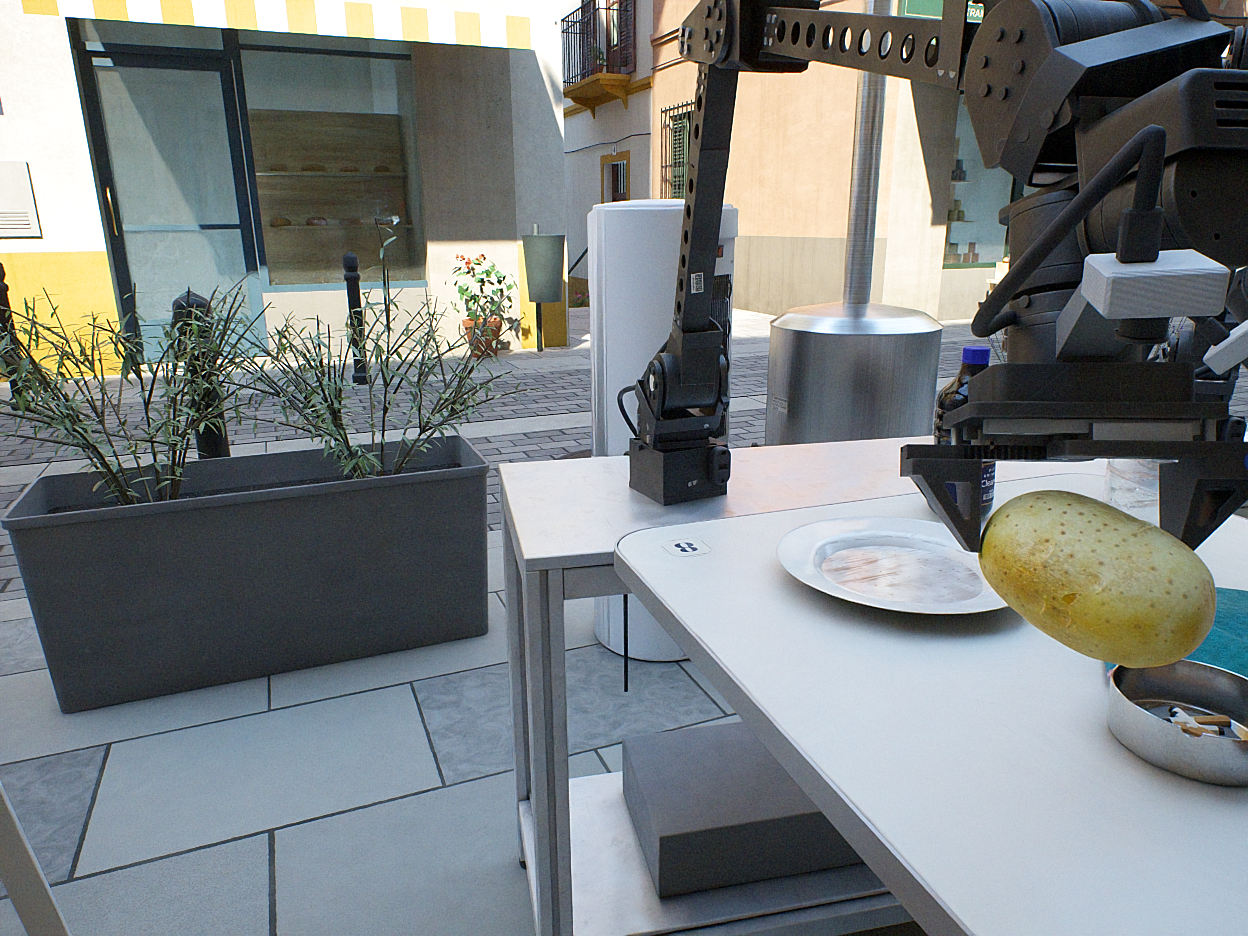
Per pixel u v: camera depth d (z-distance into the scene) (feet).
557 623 2.953
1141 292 0.920
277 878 4.474
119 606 5.903
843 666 1.806
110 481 6.596
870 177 6.223
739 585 2.210
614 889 3.743
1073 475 3.133
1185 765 1.427
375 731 5.761
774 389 6.636
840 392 6.176
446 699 6.141
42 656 6.794
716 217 2.929
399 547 6.564
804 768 1.509
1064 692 1.701
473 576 6.882
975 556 2.280
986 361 2.560
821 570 2.255
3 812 1.793
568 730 5.757
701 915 3.600
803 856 3.794
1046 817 1.347
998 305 1.077
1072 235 1.249
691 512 3.292
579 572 2.923
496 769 5.352
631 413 6.088
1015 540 1.253
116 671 6.027
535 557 2.867
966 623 1.994
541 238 20.649
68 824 4.888
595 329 6.170
